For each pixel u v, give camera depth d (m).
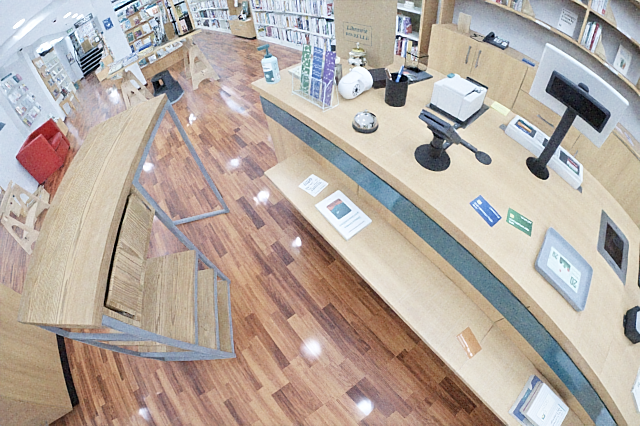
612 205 0.473
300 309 1.352
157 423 0.979
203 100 2.871
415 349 1.153
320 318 1.313
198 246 1.647
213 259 1.580
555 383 0.412
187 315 0.908
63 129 3.322
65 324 0.397
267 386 1.123
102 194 0.631
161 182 2.071
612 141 0.809
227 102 2.731
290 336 1.271
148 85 3.740
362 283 1.401
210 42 4.730
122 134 0.826
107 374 1.132
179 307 0.928
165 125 2.665
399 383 1.065
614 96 0.260
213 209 1.817
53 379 0.882
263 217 1.728
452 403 0.948
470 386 0.512
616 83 0.686
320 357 1.193
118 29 2.658
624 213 0.443
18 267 1.706
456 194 0.574
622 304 0.300
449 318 0.633
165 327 0.880
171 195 1.958
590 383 0.278
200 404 1.066
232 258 1.572
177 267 1.036
